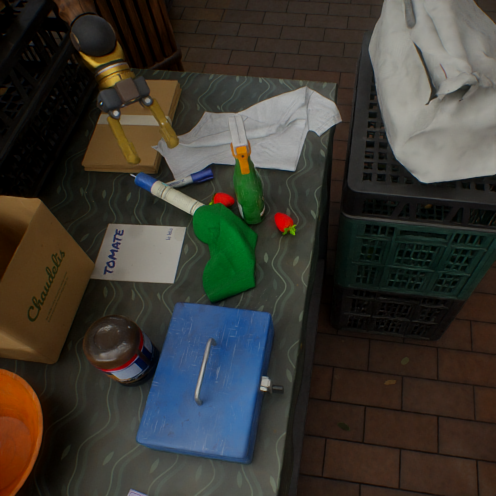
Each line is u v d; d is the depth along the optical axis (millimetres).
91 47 793
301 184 953
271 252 874
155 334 800
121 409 738
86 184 970
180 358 699
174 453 704
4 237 803
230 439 639
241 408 659
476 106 887
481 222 1326
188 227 908
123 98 806
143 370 723
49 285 737
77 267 812
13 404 718
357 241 1193
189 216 922
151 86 1079
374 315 1585
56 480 690
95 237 904
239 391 671
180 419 654
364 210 1551
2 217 763
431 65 856
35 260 697
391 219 1086
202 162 977
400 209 1051
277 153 989
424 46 864
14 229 794
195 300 830
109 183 970
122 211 934
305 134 1019
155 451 706
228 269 848
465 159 968
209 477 686
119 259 875
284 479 709
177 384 679
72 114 1040
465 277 1274
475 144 948
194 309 738
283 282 842
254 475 685
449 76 820
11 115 1061
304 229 898
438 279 1308
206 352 669
